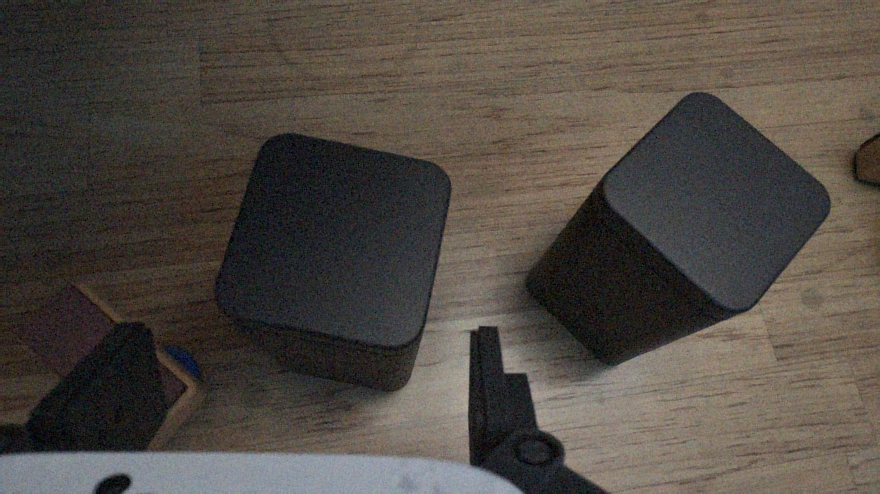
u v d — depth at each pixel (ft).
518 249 0.984
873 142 1.056
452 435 0.879
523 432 0.408
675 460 0.897
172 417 0.648
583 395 0.916
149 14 1.064
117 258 0.918
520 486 0.364
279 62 1.057
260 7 1.091
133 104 1.005
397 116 1.044
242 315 0.552
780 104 1.128
